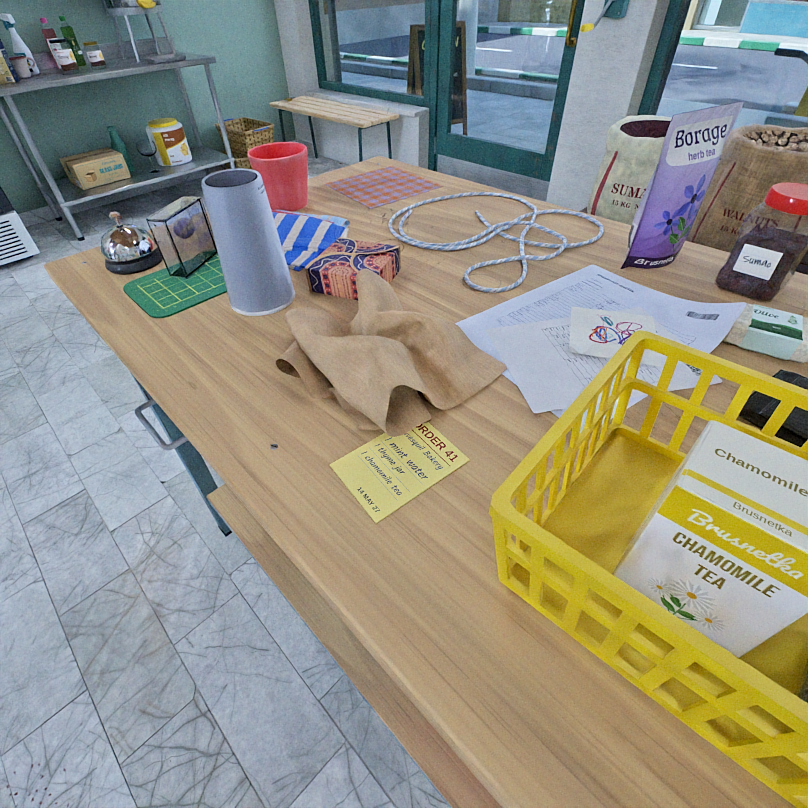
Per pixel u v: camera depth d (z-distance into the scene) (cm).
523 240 69.8
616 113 209.5
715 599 24.5
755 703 19.5
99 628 107.8
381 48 906.6
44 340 196.5
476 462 39.9
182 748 90.3
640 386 38.2
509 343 52.2
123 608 111.1
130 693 97.6
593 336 52.5
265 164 76.4
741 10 1017.6
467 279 62.3
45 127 274.7
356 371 43.4
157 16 287.3
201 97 326.5
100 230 282.6
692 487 22.2
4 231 237.6
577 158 231.9
